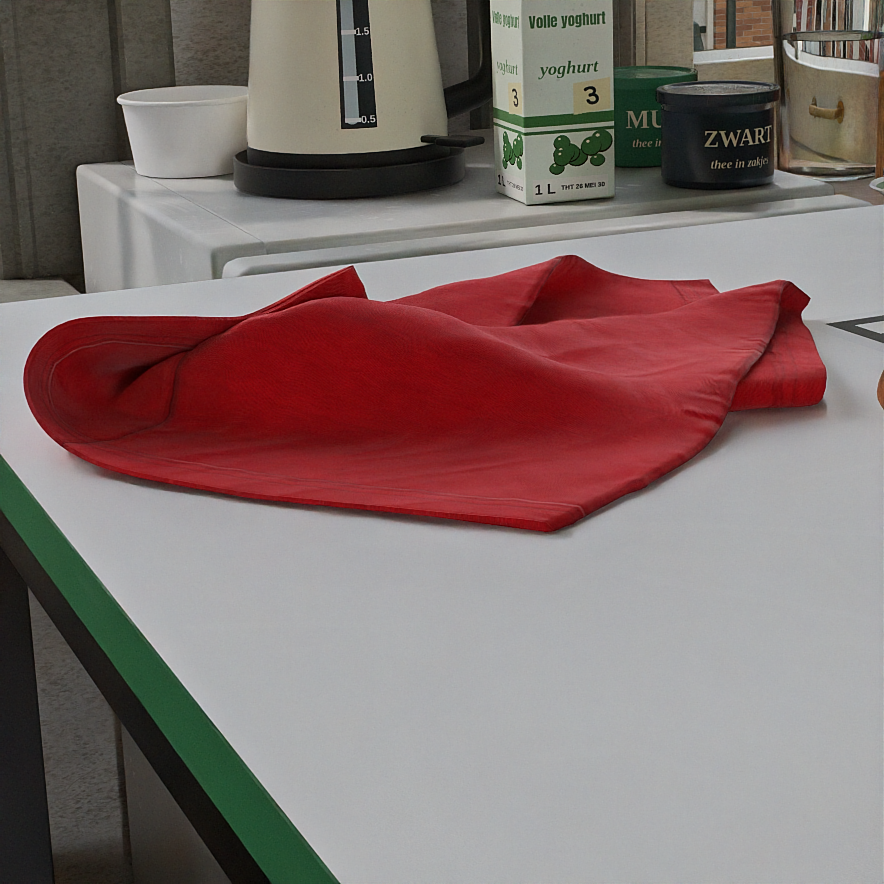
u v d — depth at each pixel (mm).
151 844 1902
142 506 759
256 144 1644
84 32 1838
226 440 823
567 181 1554
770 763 535
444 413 818
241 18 1902
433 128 1638
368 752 550
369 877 485
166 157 1727
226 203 1607
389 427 817
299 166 1615
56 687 1992
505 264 1154
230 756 560
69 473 802
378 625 638
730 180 1583
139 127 1729
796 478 764
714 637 619
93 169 1795
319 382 826
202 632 637
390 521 733
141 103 1713
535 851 494
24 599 1095
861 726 555
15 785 1117
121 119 1859
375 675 600
